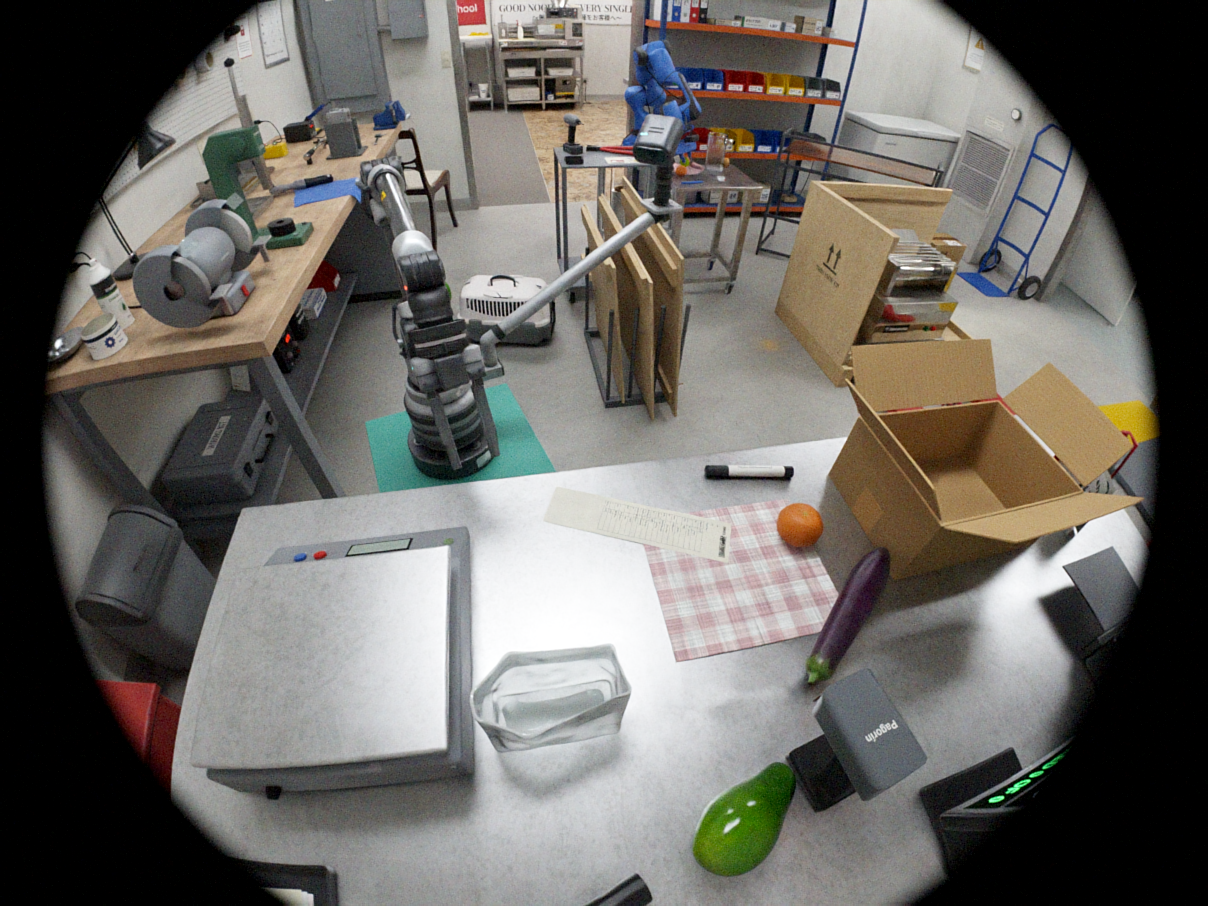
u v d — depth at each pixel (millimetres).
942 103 3720
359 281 2785
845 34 3425
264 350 1039
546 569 648
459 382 565
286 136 2351
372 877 399
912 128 3435
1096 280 3200
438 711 420
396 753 393
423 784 464
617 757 491
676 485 757
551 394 2305
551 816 450
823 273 2371
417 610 488
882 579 596
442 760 422
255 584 499
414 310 552
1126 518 715
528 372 2422
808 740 502
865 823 440
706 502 735
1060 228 2936
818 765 468
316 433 2084
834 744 393
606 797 464
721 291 3066
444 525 694
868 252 2027
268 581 502
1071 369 2631
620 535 688
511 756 489
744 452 811
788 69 3591
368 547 609
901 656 567
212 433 1588
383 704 421
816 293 2455
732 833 388
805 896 395
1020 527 492
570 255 3385
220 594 600
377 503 718
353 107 3176
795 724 515
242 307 1126
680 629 592
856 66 3619
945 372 711
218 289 990
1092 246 3164
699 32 3324
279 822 423
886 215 2537
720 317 2839
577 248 3471
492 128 6263
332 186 1786
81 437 1130
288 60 2685
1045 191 2982
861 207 2482
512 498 732
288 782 409
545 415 2199
